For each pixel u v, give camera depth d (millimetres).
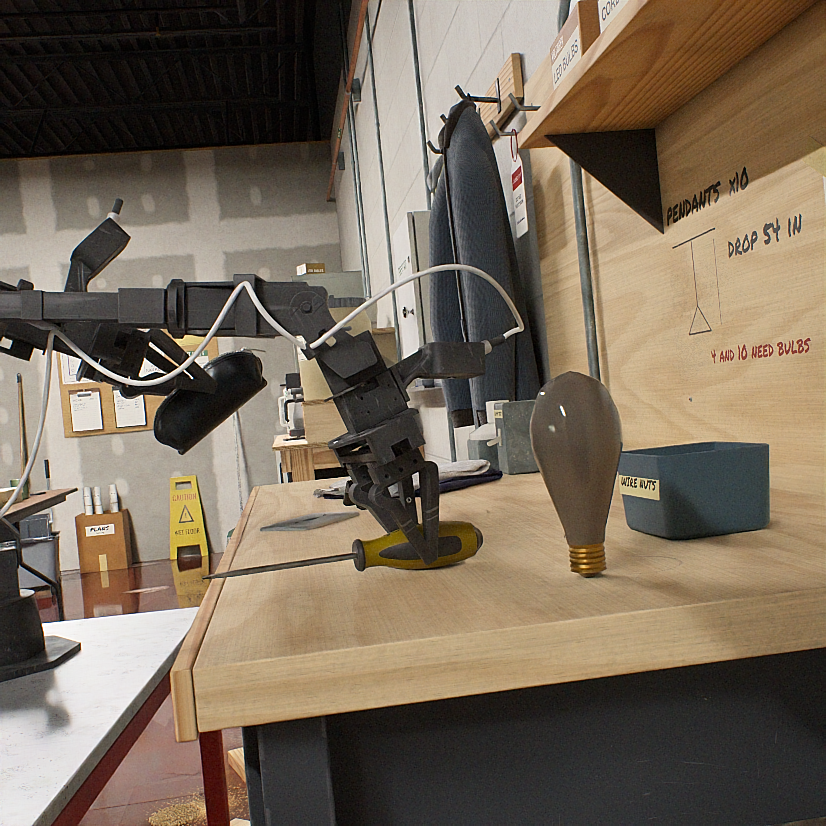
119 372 829
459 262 2052
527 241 2031
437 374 756
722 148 1091
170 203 7405
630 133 1268
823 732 634
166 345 835
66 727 914
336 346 720
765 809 629
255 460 7488
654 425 1373
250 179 7484
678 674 621
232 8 6046
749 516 781
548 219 1794
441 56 2764
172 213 7407
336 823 556
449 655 541
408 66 3370
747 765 627
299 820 550
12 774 802
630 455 819
